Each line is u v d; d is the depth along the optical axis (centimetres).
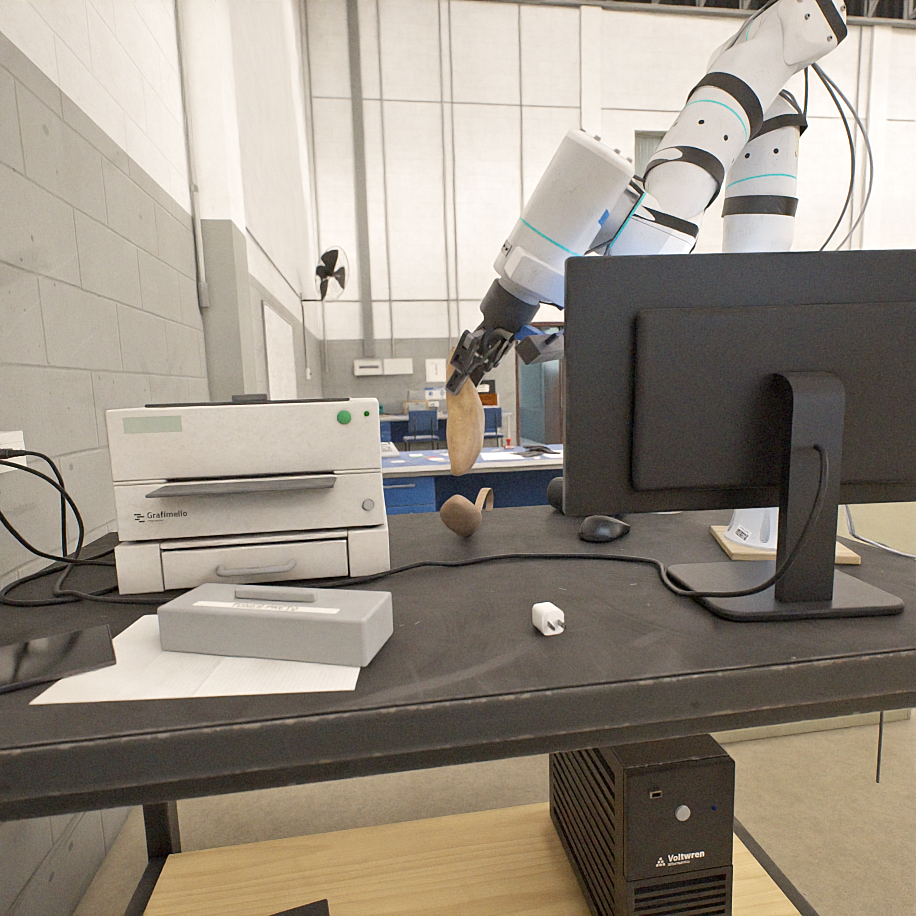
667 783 84.7
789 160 89.8
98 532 149.3
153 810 120.0
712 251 926.1
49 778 47.5
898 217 967.0
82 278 147.5
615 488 74.3
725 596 68.7
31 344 123.7
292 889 110.0
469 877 111.5
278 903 107.1
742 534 93.1
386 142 834.3
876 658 58.2
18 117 123.1
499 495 364.1
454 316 877.9
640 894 86.3
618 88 873.9
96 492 149.3
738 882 108.5
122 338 169.8
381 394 875.5
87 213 151.9
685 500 75.1
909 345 70.3
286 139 583.7
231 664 60.2
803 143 927.3
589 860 109.0
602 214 72.5
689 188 78.4
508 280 76.4
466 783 167.3
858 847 140.3
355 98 816.6
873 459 72.9
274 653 60.6
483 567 89.8
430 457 324.4
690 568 82.5
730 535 95.5
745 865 112.2
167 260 212.0
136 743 48.3
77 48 151.0
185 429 81.4
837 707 65.4
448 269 865.4
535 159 868.1
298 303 616.6
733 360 69.7
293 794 164.9
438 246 862.2
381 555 87.1
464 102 842.4
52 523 128.3
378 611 61.7
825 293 70.9
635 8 858.2
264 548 84.0
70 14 148.1
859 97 932.1
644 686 54.7
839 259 70.1
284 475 86.1
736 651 59.6
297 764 50.5
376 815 155.8
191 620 62.3
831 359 70.2
